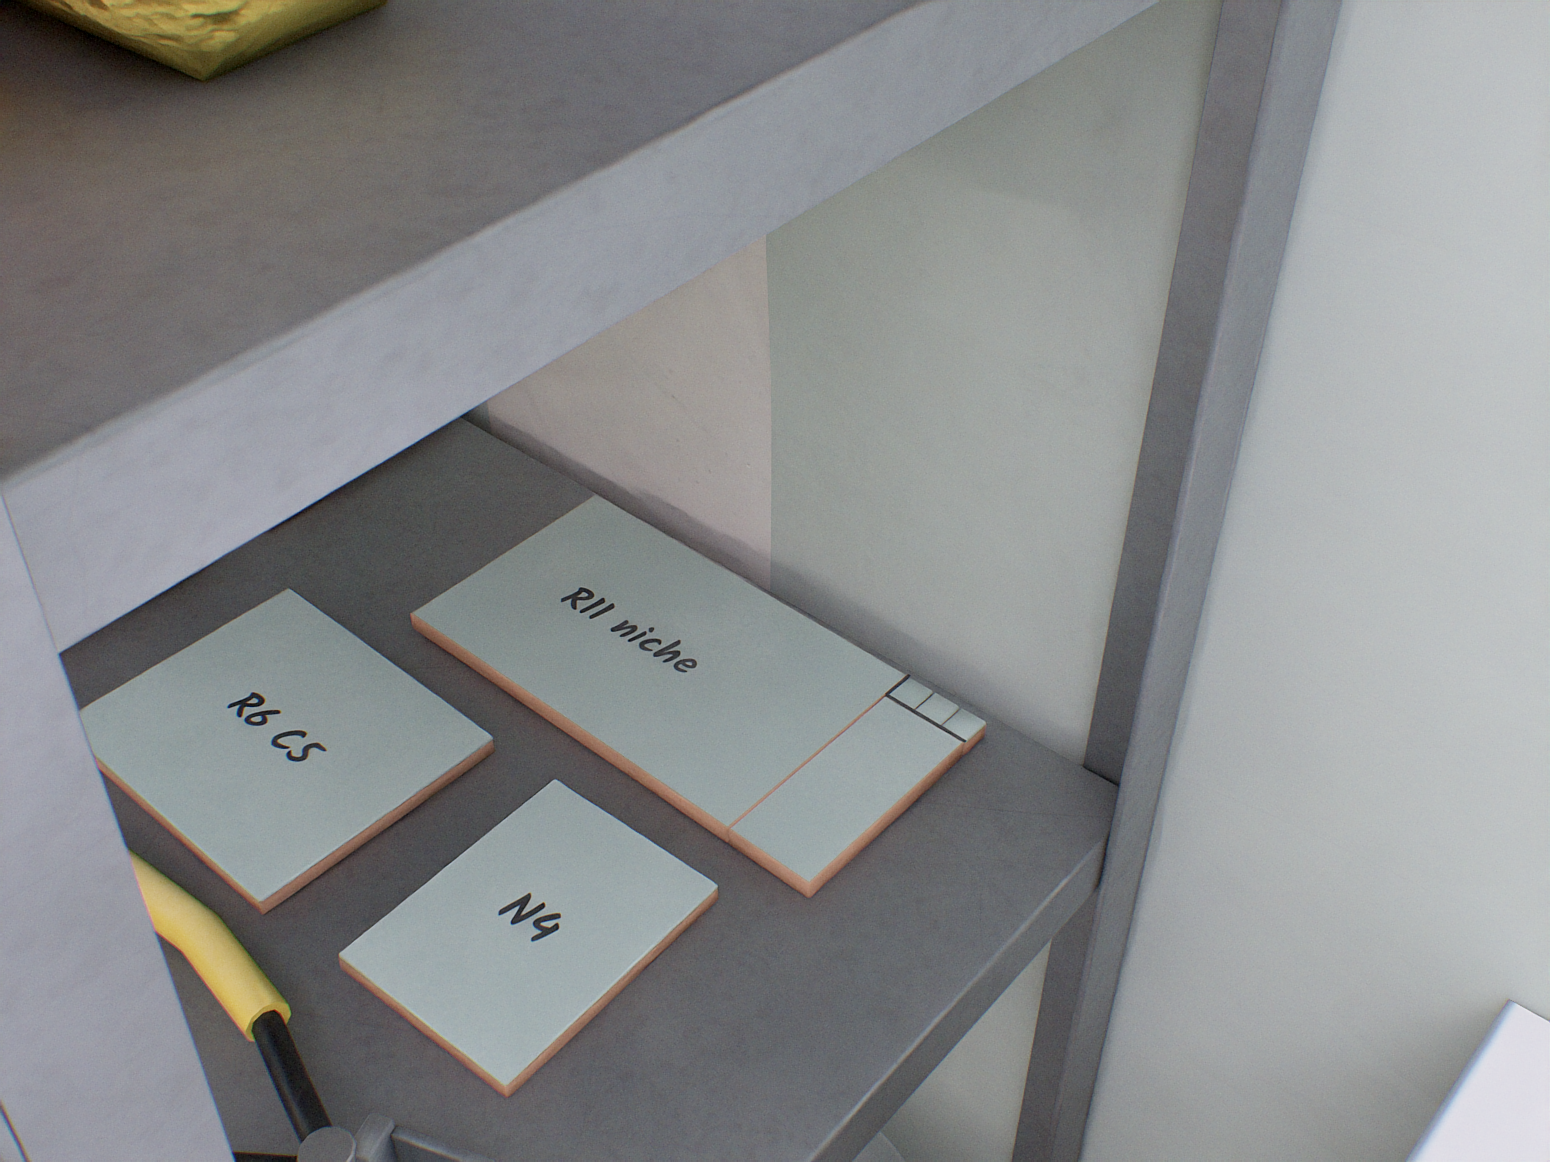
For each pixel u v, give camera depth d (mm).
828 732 632
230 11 259
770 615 679
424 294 237
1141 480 549
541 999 545
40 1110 242
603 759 632
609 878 581
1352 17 445
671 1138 518
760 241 627
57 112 266
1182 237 494
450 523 732
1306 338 501
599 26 292
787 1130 521
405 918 568
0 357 217
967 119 540
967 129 542
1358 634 542
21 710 210
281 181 251
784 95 280
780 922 578
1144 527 558
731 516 721
